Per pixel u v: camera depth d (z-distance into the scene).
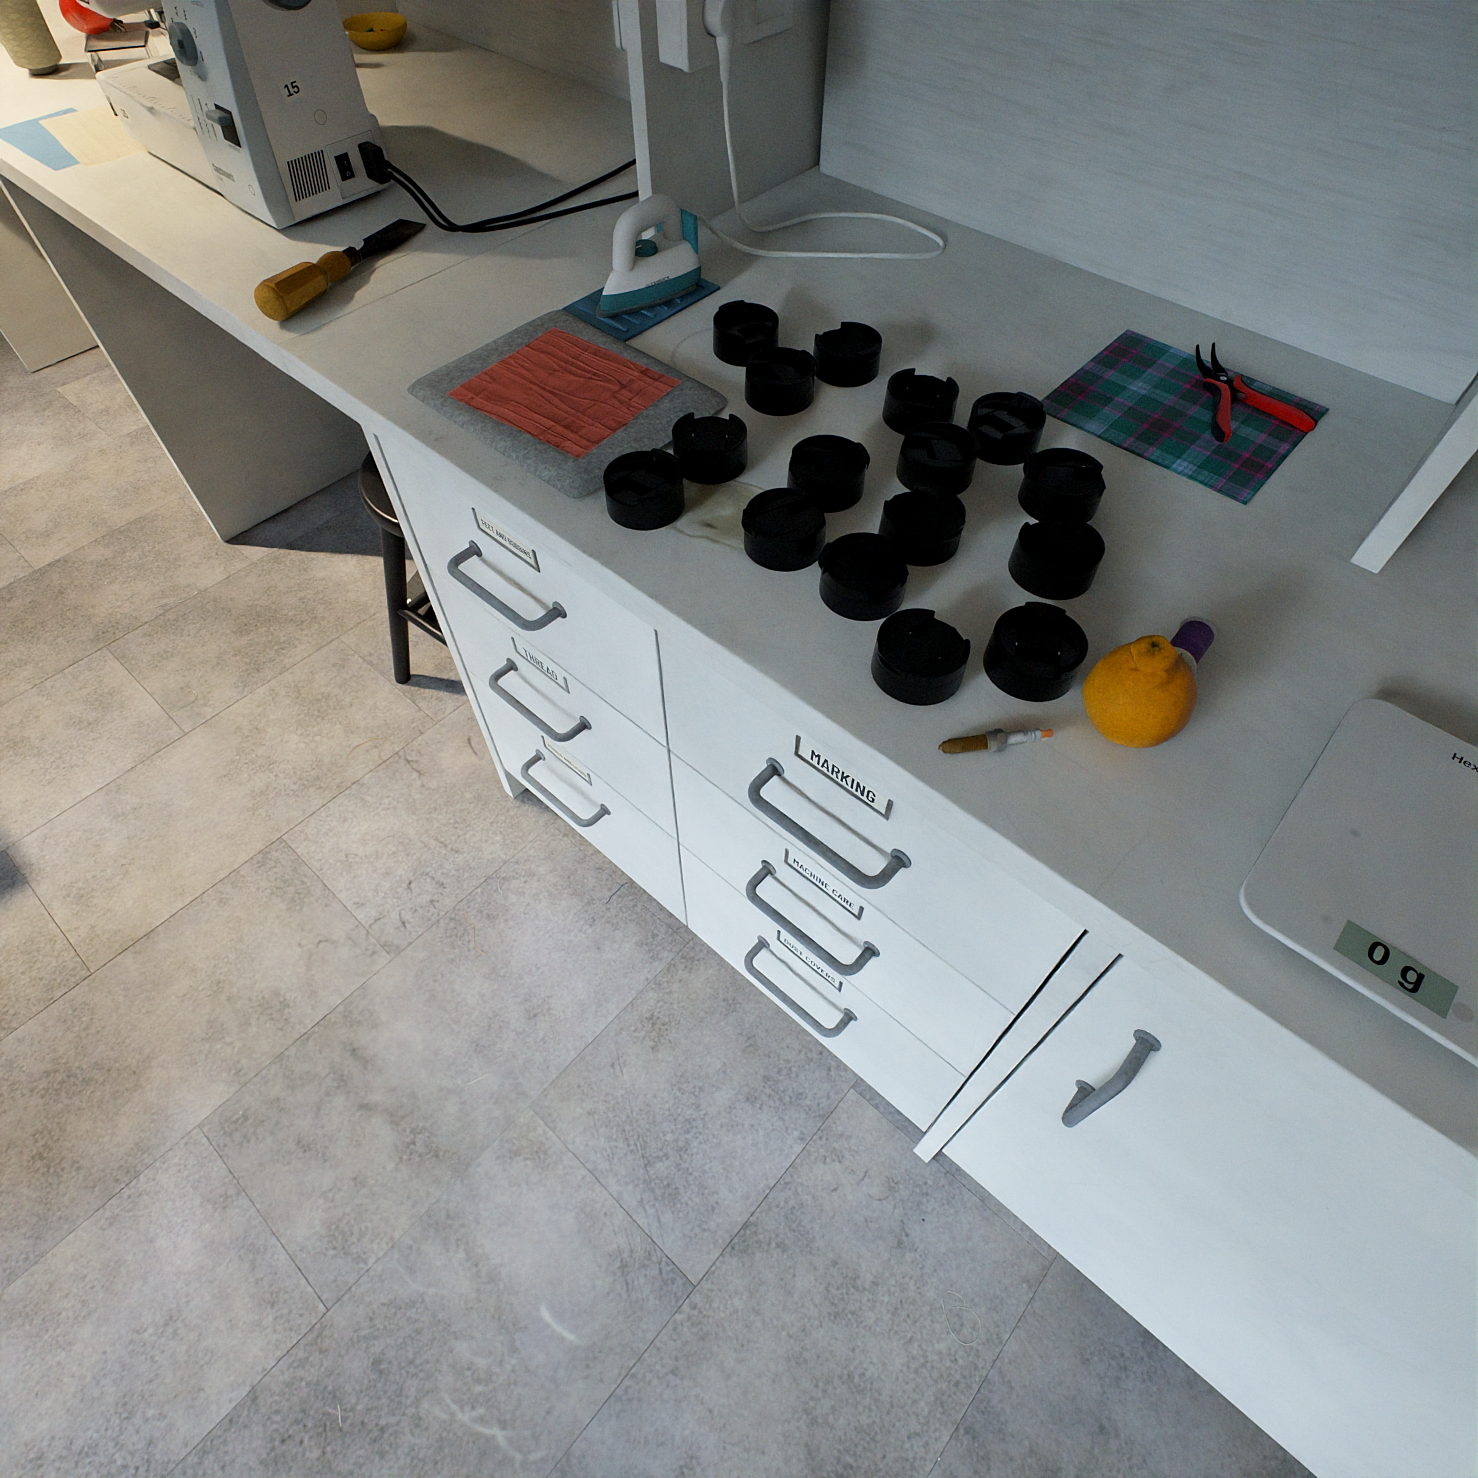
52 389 2.134
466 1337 1.013
